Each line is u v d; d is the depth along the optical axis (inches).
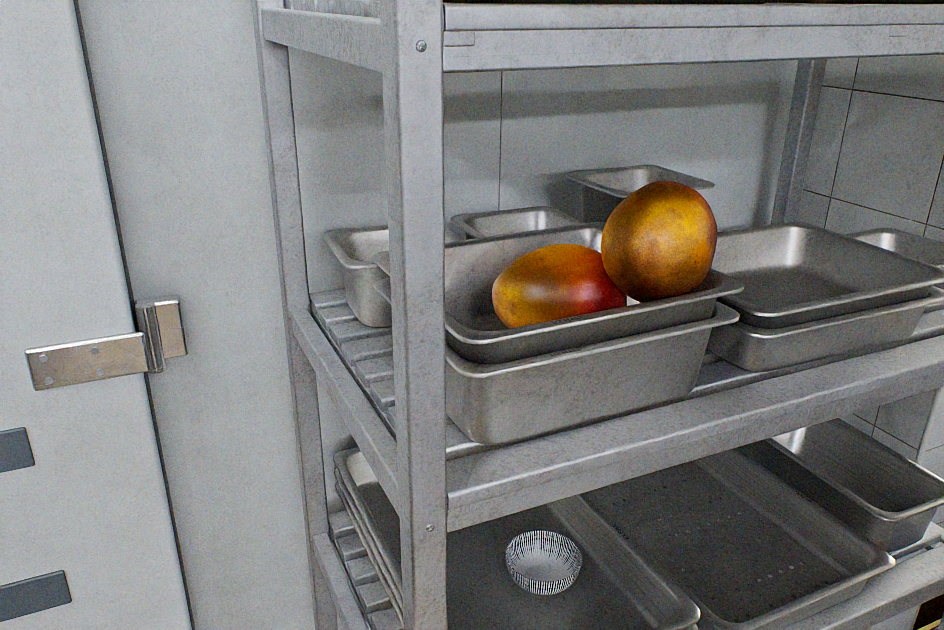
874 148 52.92
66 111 34.51
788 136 54.44
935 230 49.85
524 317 31.43
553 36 21.51
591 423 31.40
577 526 44.58
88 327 38.41
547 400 28.61
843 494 45.83
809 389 33.23
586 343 28.32
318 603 50.74
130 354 39.34
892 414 55.06
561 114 49.06
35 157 34.66
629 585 40.26
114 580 44.27
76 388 39.28
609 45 22.38
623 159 52.43
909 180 50.93
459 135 46.59
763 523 49.11
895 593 43.46
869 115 52.86
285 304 42.05
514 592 40.47
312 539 48.58
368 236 41.71
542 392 28.30
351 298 39.59
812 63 51.64
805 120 53.23
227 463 48.17
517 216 45.45
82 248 36.92
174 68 38.60
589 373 28.95
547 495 28.26
